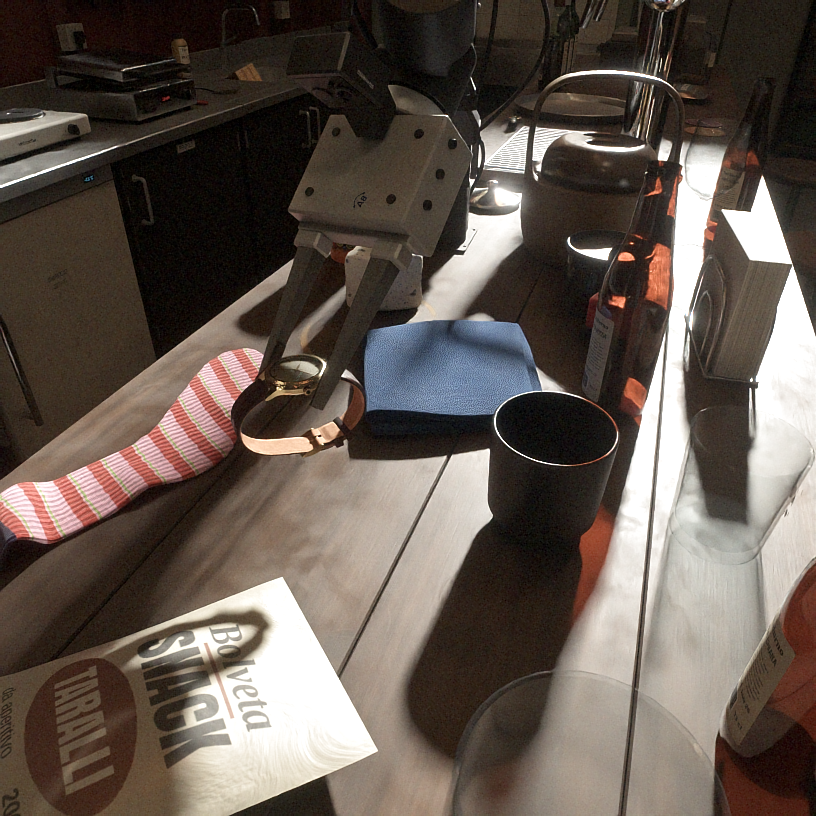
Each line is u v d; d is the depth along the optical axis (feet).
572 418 1.525
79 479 1.660
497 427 1.465
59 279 5.847
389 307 2.466
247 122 7.911
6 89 6.872
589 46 13.843
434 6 1.122
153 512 1.587
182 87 7.137
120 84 6.554
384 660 1.261
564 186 2.684
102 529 1.537
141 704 1.037
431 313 2.478
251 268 8.739
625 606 1.370
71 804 0.905
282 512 1.593
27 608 1.345
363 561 1.467
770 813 1.027
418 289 2.463
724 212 2.225
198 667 1.123
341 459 1.762
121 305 6.673
